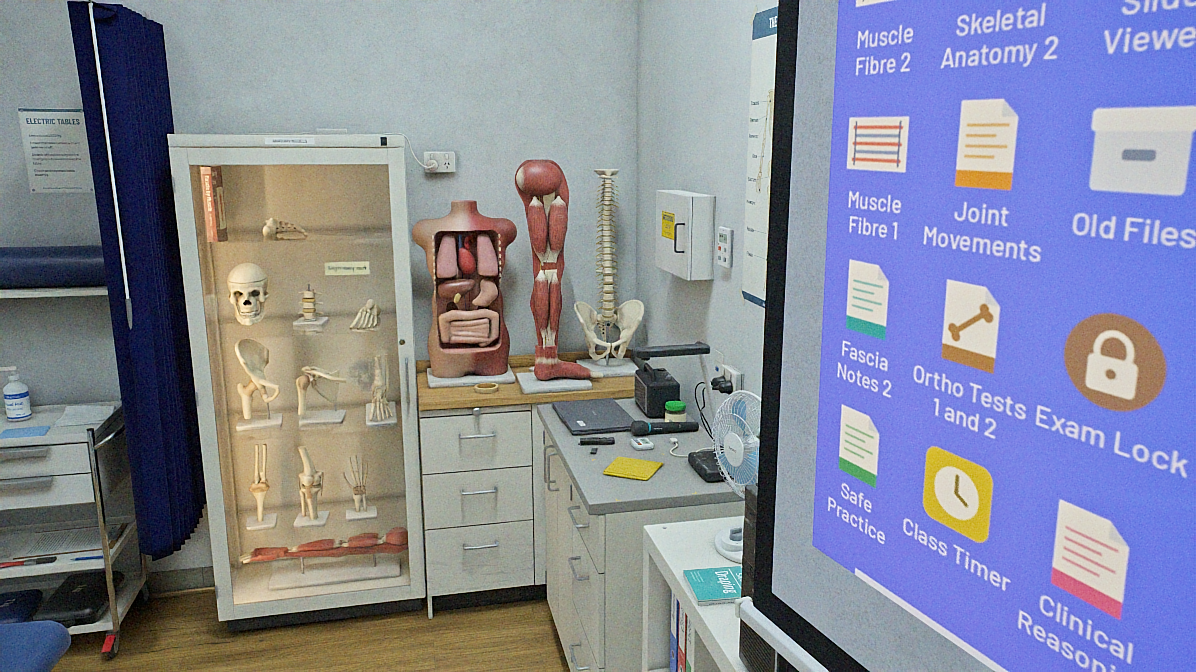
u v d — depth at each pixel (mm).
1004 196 813
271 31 3276
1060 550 792
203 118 3288
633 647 2427
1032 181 784
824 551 1115
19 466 2991
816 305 1087
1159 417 697
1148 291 696
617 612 2392
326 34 3320
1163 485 699
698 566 2036
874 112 961
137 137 2771
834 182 1033
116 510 3523
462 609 3507
